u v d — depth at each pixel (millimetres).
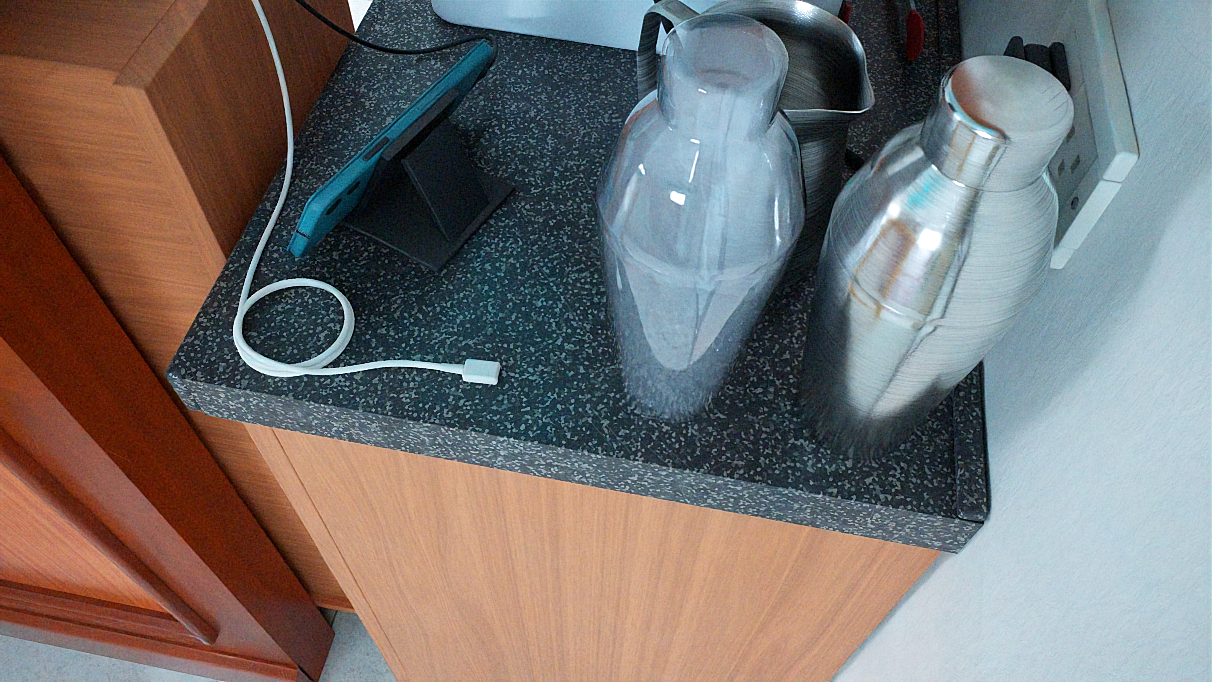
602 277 525
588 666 798
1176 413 297
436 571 668
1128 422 326
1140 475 312
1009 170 306
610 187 566
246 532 912
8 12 487
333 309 506
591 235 543
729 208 466
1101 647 318
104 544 807
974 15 634
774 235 476
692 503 485
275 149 604
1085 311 377
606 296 517
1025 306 349
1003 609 408
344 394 475
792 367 494
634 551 568
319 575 1095
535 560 612
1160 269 322
